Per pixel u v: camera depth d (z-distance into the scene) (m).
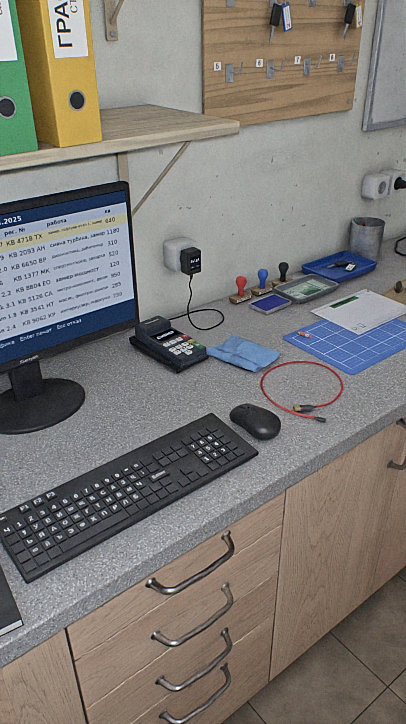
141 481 0.948
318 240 1.756
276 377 1.248
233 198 1.474
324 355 1.321
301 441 1.063
